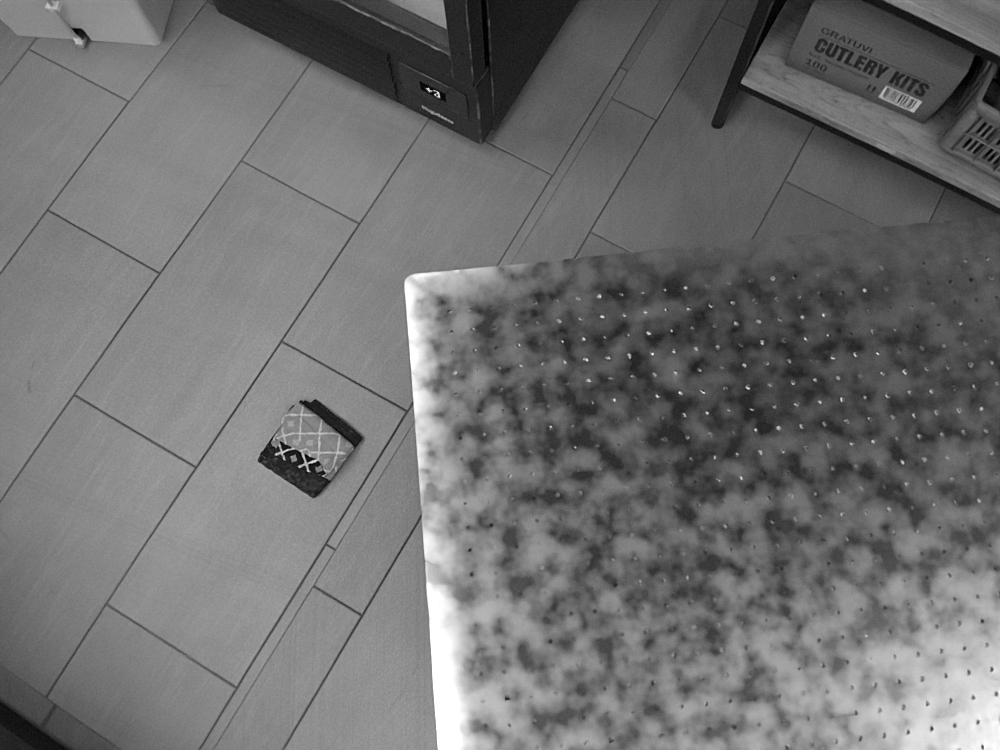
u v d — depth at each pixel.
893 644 0.917
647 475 0.967
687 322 1.012
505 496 0.964
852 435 0.975
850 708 0.902
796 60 1.733
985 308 1.010
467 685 0.915
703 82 1.984
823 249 1.032
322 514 1.750
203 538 1.743
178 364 1.836
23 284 1.890
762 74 1.760
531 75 1.997
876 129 1.724
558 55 2.009
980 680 0.906
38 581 1.727
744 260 1.030
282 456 1.757
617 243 1.888
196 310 1.866
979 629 0.919
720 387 0.991
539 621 0.930
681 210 1.905
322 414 1.788
